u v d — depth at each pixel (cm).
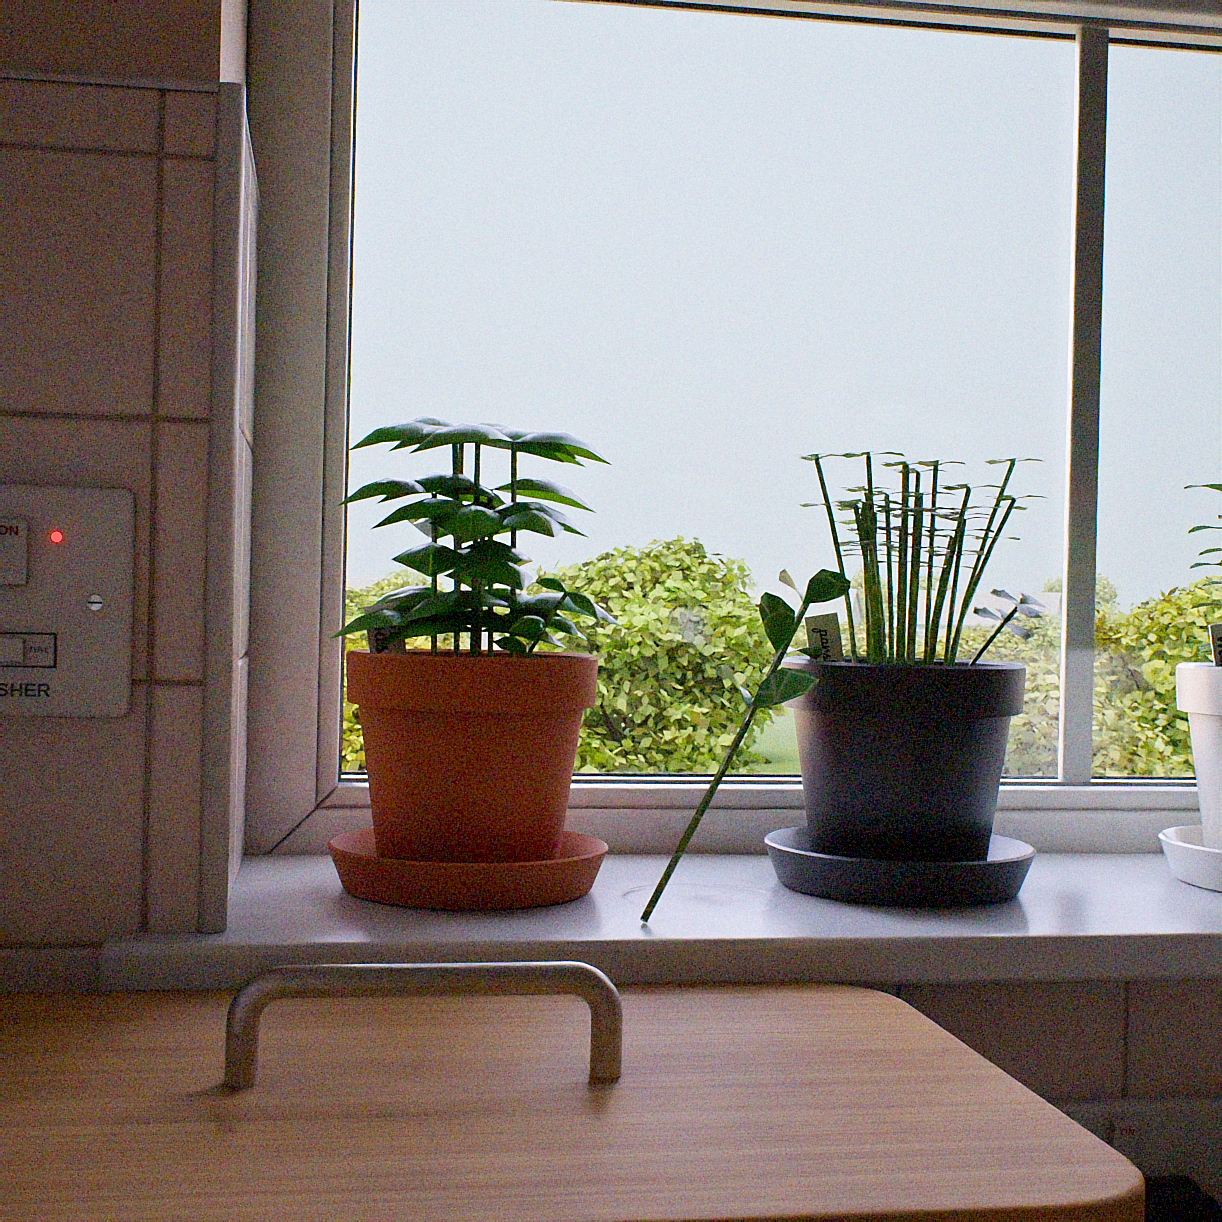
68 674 62.9
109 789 64.1
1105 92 95.6
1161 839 82.9
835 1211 41.0
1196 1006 71.4
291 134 84.5
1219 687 79.4
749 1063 54.0
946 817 74.8
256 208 81.2
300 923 66.9
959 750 74.5
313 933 65.0
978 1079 52.7
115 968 62.0
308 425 84.7
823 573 75.4
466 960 64.1
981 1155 45.4
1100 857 89.8
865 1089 51.4
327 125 84.8
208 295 64.6
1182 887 80.6
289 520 84.6
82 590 62.9
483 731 70.8
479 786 71.1
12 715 62.6
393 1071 52.1
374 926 66.6
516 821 72.0
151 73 64.9
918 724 74.0
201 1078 50.9
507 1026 57.9
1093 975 68.3
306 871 79.4
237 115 64.6
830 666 74.9
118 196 64.0
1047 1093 70.4
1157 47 97.9
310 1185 41.9
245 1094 49.4
